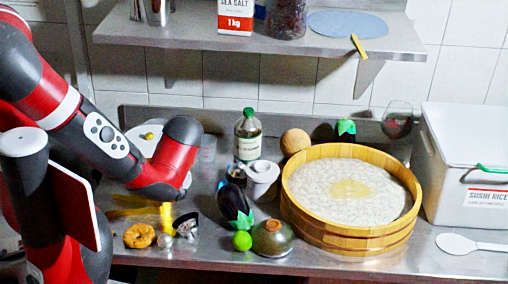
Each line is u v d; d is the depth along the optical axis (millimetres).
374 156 1717
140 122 1937
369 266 1419
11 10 929
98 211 1081
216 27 1481
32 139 854
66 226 942
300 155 1676
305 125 1909
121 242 1456
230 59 1804
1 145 838
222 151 1850
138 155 1000
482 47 1738
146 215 1553
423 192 1639
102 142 934
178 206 1593
